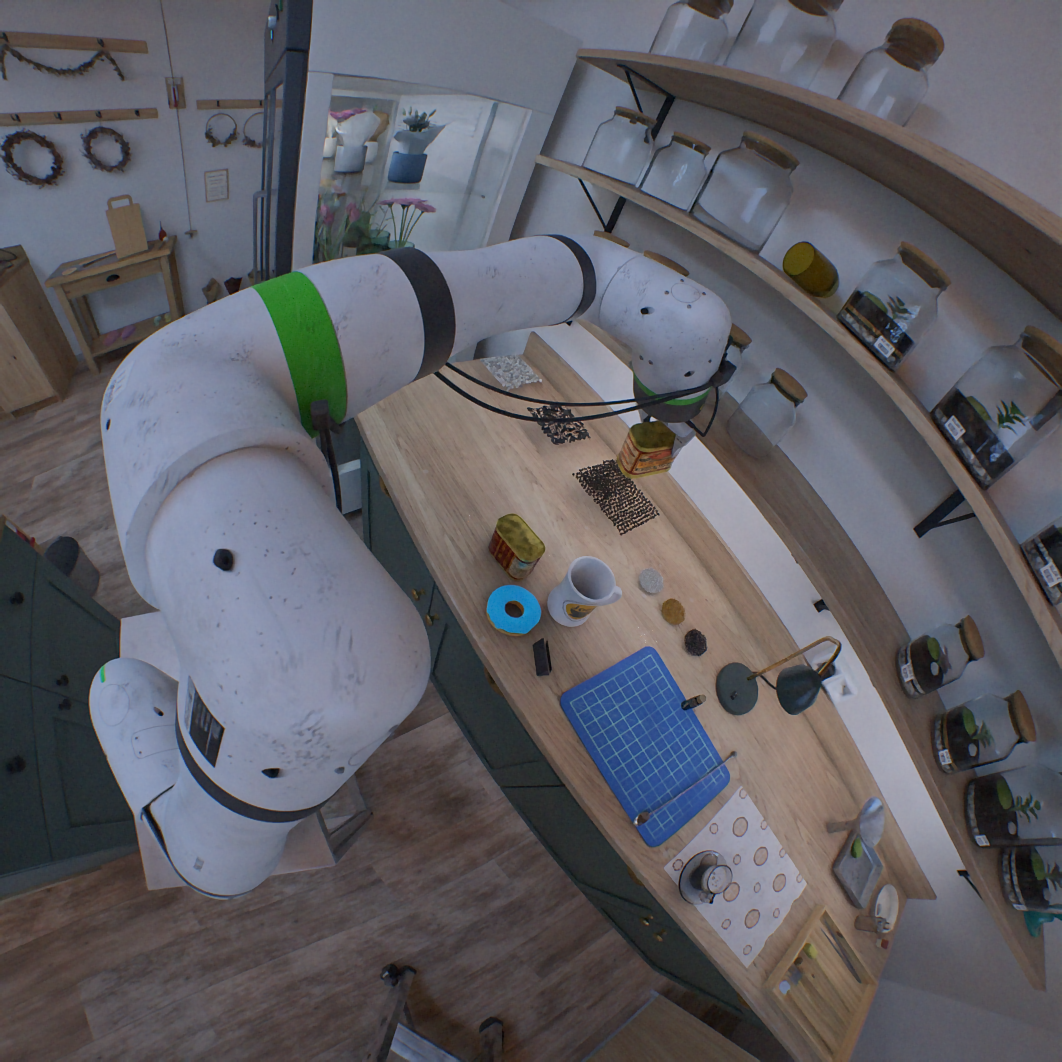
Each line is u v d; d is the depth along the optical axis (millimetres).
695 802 643
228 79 991
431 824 1196
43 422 1287
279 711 101
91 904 489
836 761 755
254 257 1023
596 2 458
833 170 391
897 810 607
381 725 122
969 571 449
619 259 357
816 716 798
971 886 386
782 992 384
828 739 773
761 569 874
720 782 679
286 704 102
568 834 922
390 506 1067
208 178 1413
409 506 833
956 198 218
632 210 772
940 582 506
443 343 274
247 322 166
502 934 985
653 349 381
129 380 124
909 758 585
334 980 691
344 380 224
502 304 307
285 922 767
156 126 953
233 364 157
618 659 783
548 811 968
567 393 1183
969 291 315
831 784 729
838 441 632
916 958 504
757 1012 370
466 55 471
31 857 256
